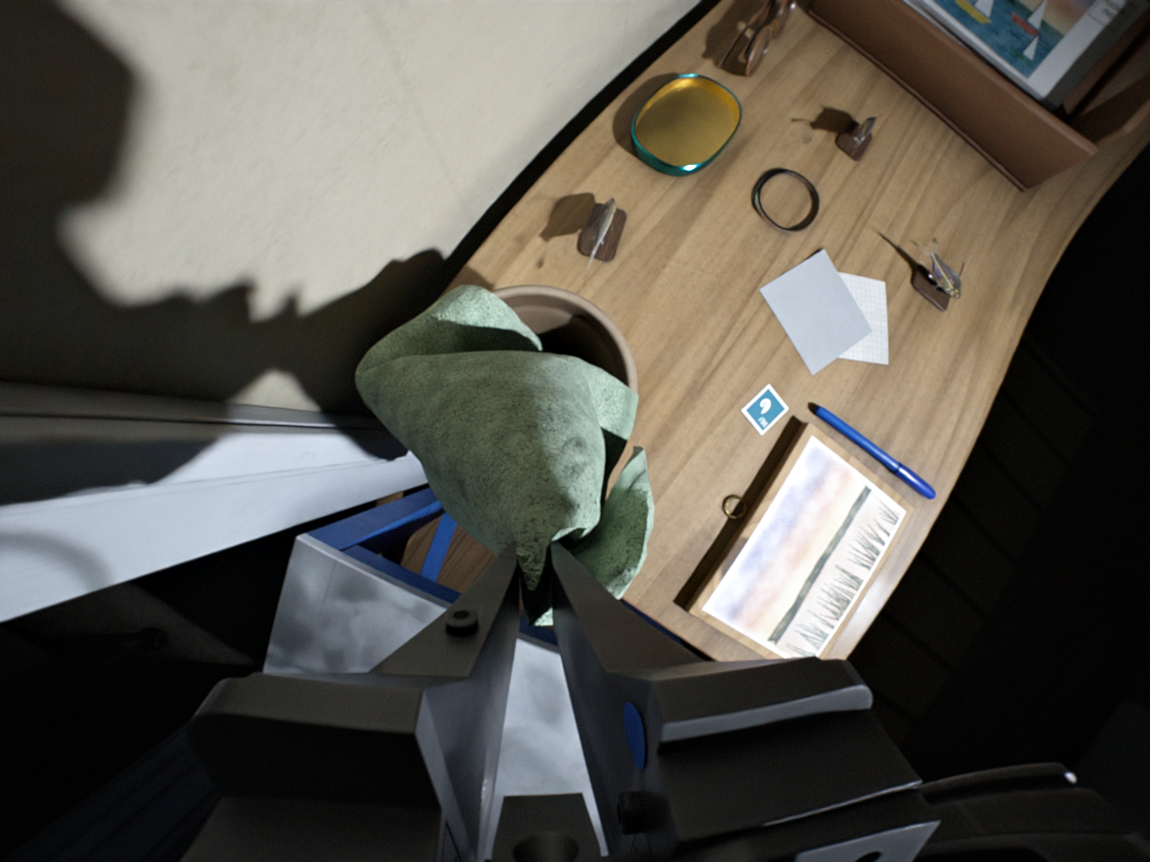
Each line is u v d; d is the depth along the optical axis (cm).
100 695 96.6
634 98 34.0
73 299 11.4
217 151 12.6
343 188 20.0
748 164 34.2
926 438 34.4
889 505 32.9
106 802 62.4
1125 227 120.2
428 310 23.1
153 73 9.9
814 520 32.7
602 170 33.8
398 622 34.5
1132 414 119.4
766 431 33.9
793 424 34.0
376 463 44.9
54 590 15.1
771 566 32.6
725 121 33.9
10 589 13.7
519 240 33.6
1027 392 117.6
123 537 16.8
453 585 112.2
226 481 22.0
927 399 34.4
